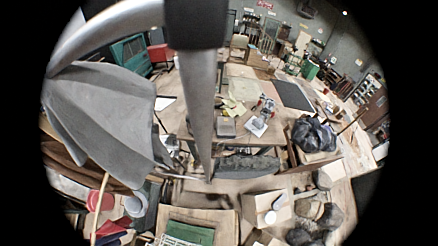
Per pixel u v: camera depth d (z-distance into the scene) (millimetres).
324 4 1753
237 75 2918
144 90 188
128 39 1442
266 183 1226
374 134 1818
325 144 788
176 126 1744
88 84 101
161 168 1293
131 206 586
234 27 3864
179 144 976
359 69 1824
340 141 1639
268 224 611
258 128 721
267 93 2498
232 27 3874
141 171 445
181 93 2295
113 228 251
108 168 251
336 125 1287
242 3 3109
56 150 127
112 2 800
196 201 1076
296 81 3274
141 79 188
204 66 66
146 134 190
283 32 3865
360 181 756
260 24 3836
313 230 682
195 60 61
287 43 4058
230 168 701
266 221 585
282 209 683
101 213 629
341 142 1619
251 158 709
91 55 962
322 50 3852
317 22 2716
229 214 644
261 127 717
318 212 649
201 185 1207
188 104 100
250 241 713
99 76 113
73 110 121
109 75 127
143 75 2315
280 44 4474
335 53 2992
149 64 2445
